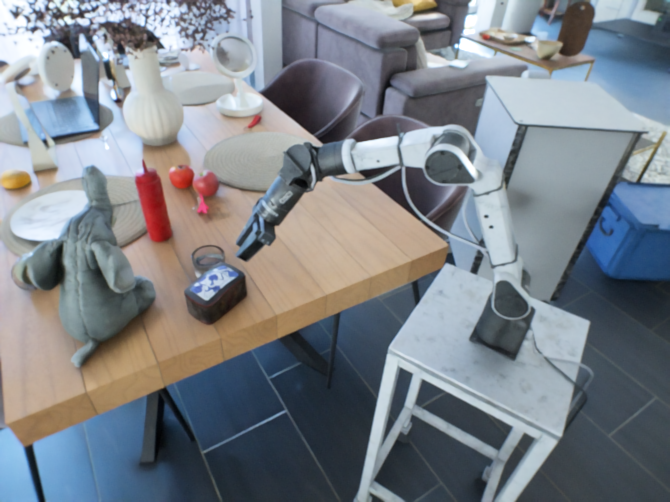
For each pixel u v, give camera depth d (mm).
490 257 773
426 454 1492
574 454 1513
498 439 1543
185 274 1009
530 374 826
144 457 1433
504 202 713
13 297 934
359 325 1911
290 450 1483
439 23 4506
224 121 1636
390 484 1413
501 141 1626
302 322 989
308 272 1031
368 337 1863
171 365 848
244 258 878
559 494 1411
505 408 772
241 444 1491
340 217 1204
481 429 1569
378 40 2481
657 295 2133
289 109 2236
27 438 763
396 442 1519
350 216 1209
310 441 1509
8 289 951
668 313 2044
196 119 1639
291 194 819
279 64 3410
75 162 1366
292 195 821
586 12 3473
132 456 1445
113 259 768
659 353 1863
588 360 1820
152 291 904
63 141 1458
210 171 1231
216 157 1421
